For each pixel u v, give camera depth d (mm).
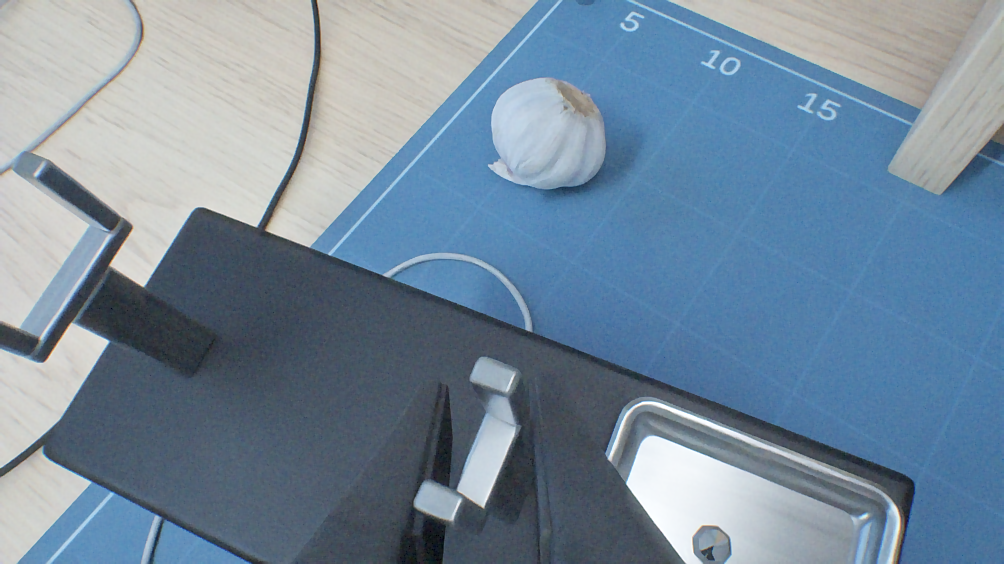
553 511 85
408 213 317
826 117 324
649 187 314
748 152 318
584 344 283
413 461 98
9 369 299
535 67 350
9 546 267
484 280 299
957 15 348
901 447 257
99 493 271
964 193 301
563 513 84
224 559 257
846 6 356
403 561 79
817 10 356
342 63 363
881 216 299
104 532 264
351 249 311
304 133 338
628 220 307
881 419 262
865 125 320
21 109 365
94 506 269
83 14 393
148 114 357
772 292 288
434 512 80
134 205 333
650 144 324
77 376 296
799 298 286
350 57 365
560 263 300
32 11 398
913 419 261
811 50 345
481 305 294
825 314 282
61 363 299
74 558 261
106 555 260
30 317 122
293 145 342
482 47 361
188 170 340
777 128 323
